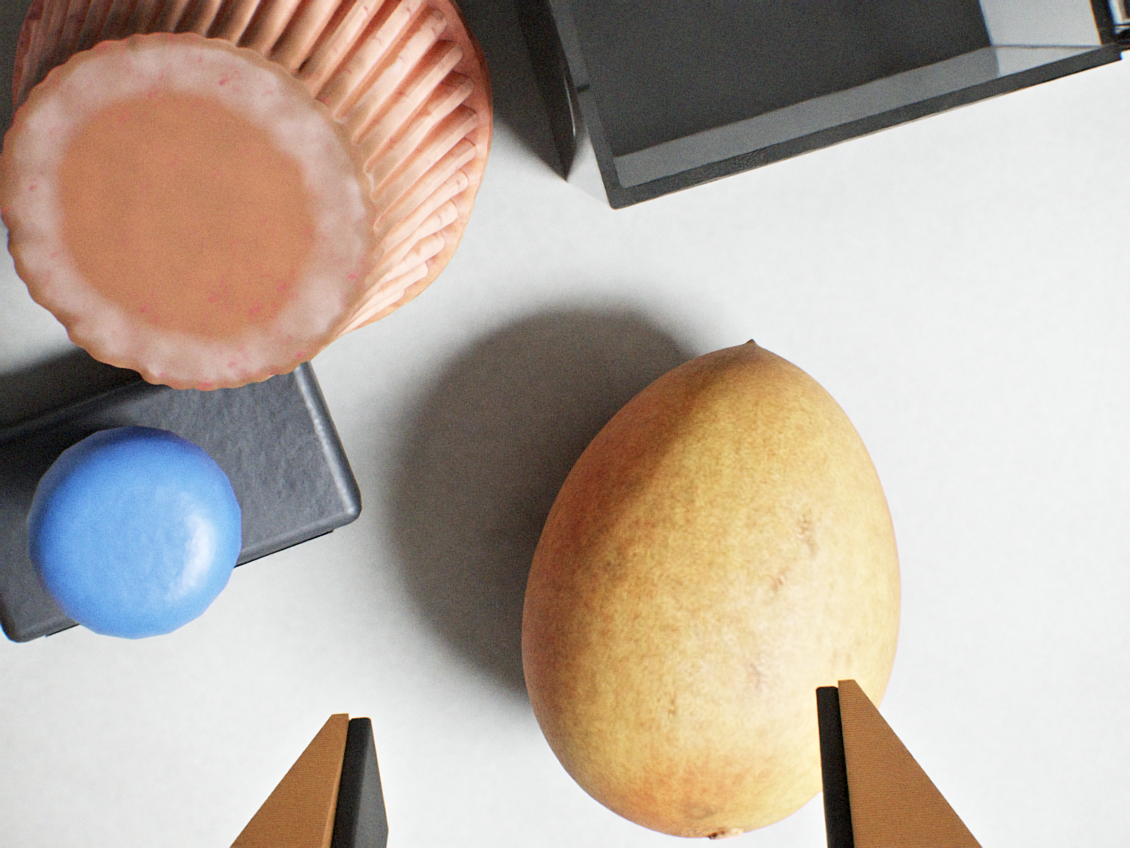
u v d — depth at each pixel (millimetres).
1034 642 511
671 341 499
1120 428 507
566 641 455
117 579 427
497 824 508
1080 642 512
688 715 446
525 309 497
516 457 500
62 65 413
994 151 499
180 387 433
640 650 447
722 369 468
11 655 498
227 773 503
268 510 480
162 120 415
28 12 454
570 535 459
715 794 453
